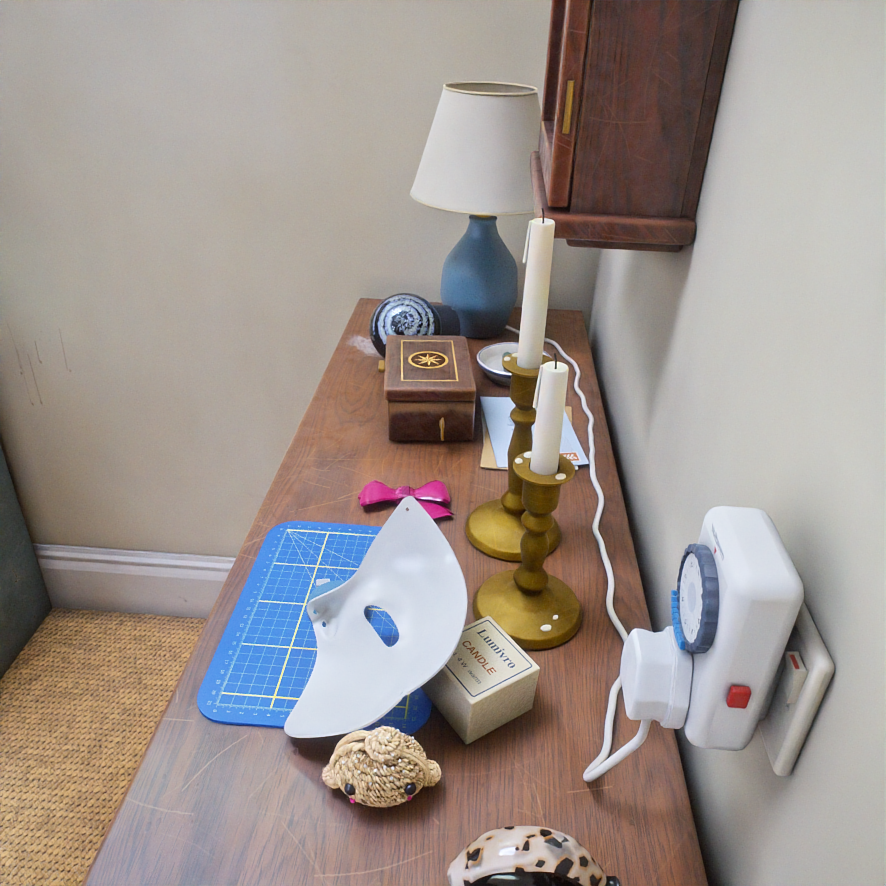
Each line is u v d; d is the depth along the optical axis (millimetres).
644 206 672
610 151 650
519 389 662
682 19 597
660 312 792
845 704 357
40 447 1551
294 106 1181
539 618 634
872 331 354
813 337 418
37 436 1537
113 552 1676
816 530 399
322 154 1215
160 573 1683
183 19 1129
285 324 1372
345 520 765
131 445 1533
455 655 555
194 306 1366
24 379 1470
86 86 1187
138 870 462
